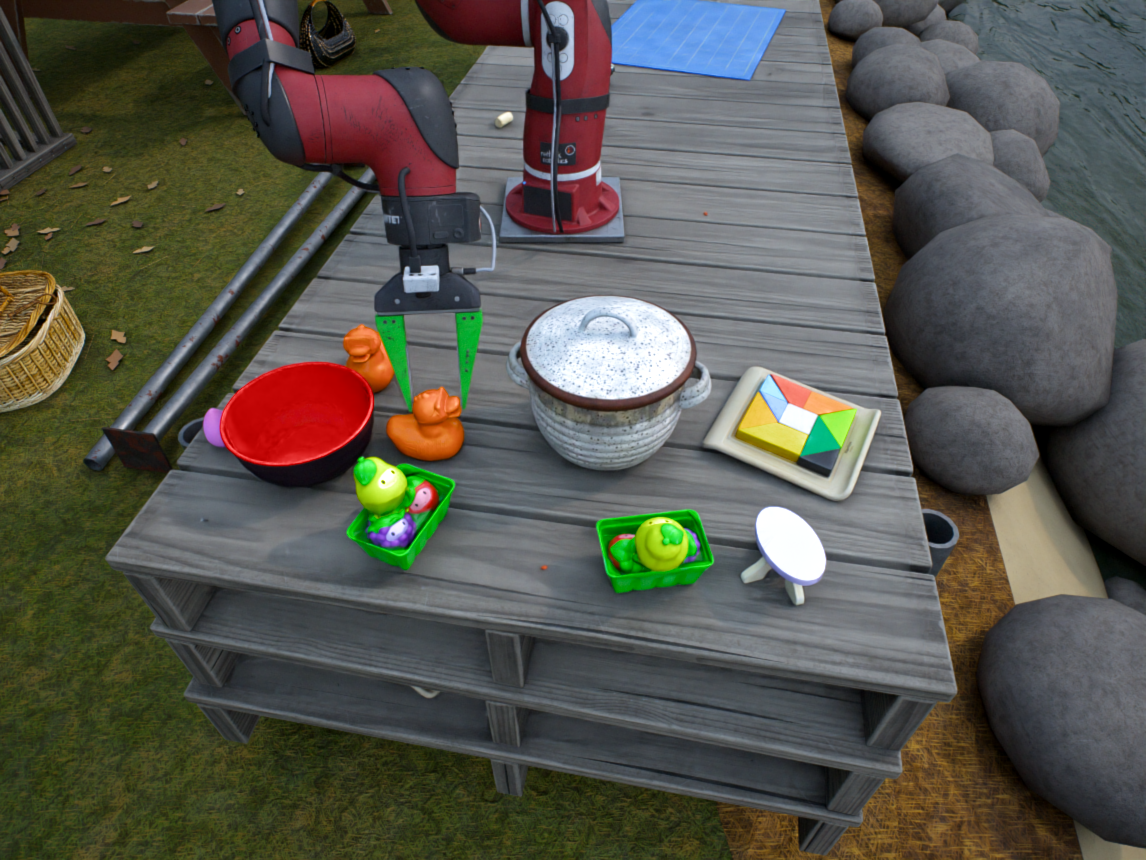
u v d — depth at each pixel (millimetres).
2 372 1720
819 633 767
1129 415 1755
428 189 792
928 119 2700
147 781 1181
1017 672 1220
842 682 744
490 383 1043
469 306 867
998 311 1726
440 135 779
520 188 1370
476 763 1199
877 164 2714
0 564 1476
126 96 3174
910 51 3019
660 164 1522
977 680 1301
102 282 2178
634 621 777
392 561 812
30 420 1767
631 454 868
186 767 1196
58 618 1389
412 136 767
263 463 828
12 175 2594
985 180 2203
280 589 814
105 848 1113
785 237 1317
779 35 2085
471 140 1606
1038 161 2847
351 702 1025
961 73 3222
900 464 932
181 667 1319
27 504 1584
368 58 3492
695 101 1752
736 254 1278
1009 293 1727
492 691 880
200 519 875
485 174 1494
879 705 800
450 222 815
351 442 864
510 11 1162
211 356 1819
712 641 761
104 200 2528
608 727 999
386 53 3539
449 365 1071
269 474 849
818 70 1893
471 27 1190
